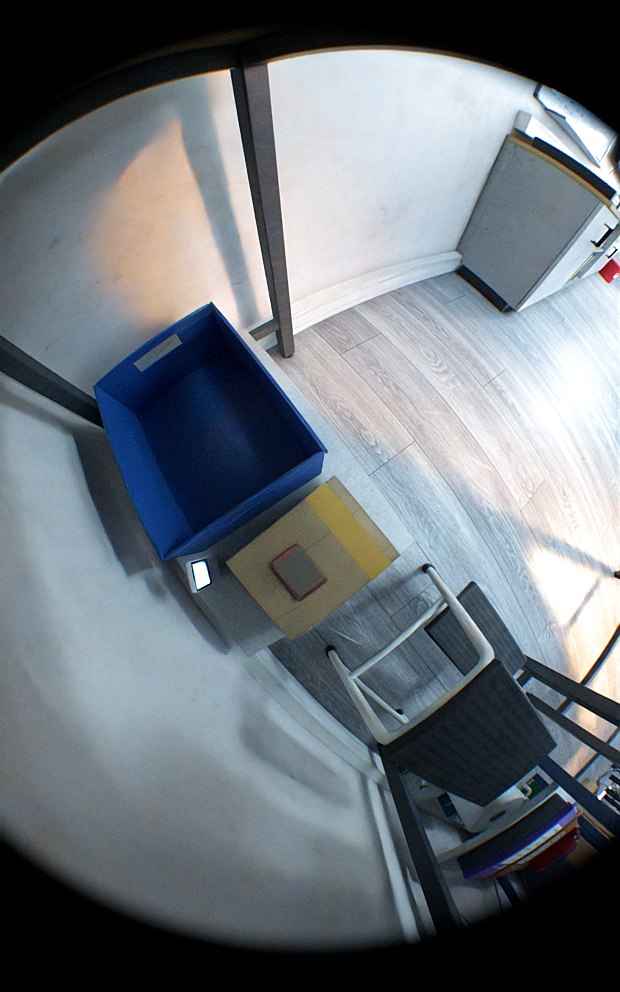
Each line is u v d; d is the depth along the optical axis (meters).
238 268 0.495
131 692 0.250
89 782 0.086
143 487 0.424
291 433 0.552
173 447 0.554
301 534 0.432
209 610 0.596
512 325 0.848
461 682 0.260
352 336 0.821
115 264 0.295
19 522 0.236
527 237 0.463
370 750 0.598
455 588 0.697
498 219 0.494
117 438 0.414
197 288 0.483
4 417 0.261
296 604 0.414
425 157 0.285
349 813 0.297
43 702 0.121
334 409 0.780
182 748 0.235
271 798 0.245
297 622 0.410
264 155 0.179
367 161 0.294
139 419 0.567
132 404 0.533
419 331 0.827
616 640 0.429
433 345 0.818
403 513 0.732
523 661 0.443
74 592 0.281
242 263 0.487
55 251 0.179
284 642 0.681
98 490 0.494
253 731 0.390
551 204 0.262
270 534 0.432
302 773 0.361
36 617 0.189
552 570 0.692
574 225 0.258
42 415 0.384
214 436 0.556
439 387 0.791
